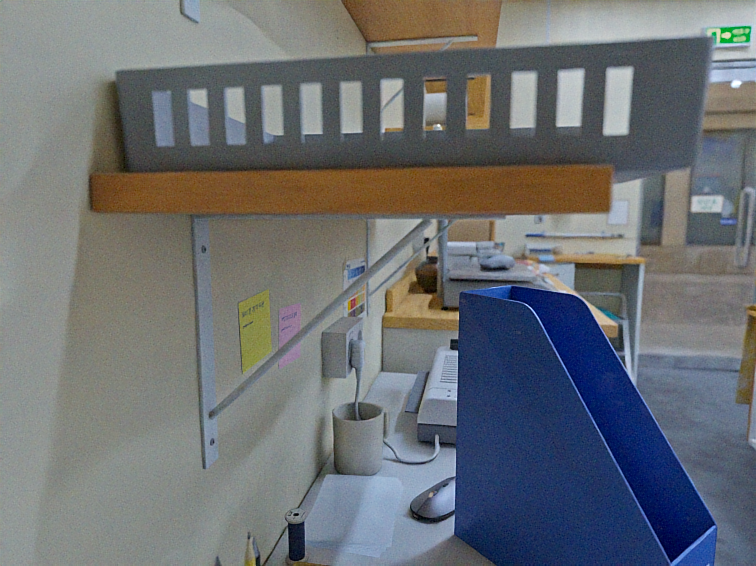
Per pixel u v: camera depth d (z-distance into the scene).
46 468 0.274
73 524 0.293
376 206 0.267
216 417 0.449
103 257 0.312
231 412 0.485
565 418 0.473
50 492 0.277
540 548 0.509
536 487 0.507
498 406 0.541
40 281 0.267
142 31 0.343
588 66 0.256
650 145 0.256
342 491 0.701
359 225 1.009
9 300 0.249
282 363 0.611
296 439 0.670
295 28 0.630
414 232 0.381
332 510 0.655
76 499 0.295
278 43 0.577
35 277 0.264
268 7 0.547
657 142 0.256
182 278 0.398
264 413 0.563
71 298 0.288
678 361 3.686
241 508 0.512
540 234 3.659
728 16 3.297
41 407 0.269
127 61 0.329
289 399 0.640
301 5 0.649
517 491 0.528
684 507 0.478
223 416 0.469
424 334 1.269
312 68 0.282
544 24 3.510
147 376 0.357
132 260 0.339
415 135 0.278
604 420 0.540
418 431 0.855
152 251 0.360
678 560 0.411
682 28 3.355
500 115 0.267
